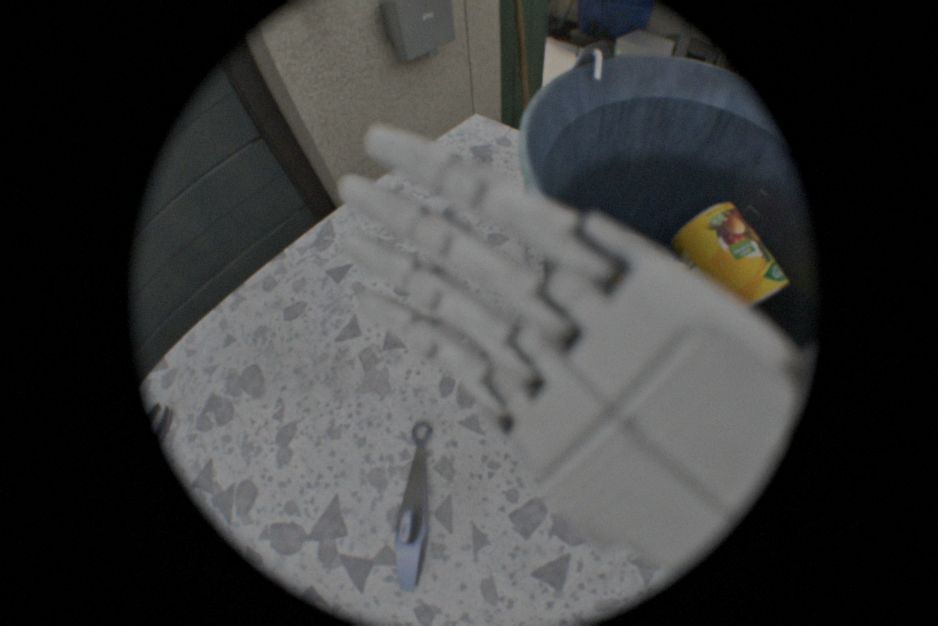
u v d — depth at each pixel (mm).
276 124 674
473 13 721
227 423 338
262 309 418
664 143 302
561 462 85
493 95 972
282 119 678
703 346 57
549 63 1824
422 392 345
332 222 494
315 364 371
